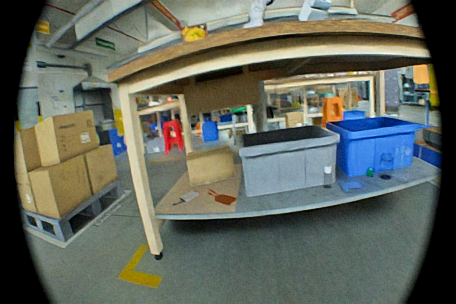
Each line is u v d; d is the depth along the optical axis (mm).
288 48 558
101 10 2650
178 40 3361
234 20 3010
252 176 841
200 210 809
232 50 587
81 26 2771
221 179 1101
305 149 790
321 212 946
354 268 558
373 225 717
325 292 518
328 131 852
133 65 607
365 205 875
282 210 716
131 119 688
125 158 3414
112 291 619
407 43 463
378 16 4529
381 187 649
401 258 491
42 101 3723
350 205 922
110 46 4138
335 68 1128
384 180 690
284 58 568
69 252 829
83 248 878
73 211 1036
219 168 1088
